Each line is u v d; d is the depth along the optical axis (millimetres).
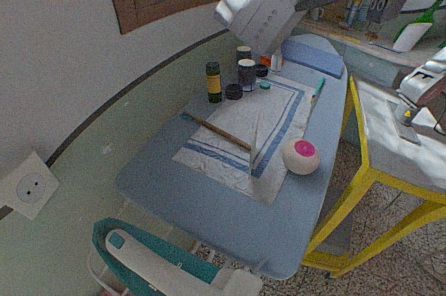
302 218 345
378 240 639
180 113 509
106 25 274
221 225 344
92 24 252
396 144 420
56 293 377
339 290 1019
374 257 1102
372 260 1093
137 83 420
